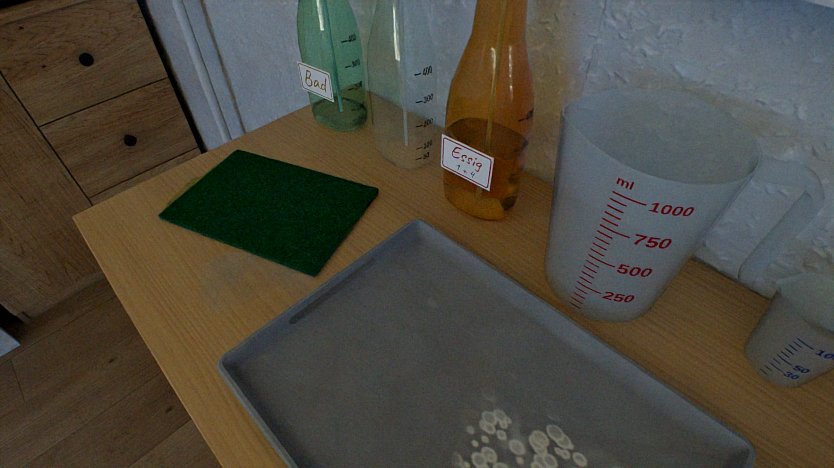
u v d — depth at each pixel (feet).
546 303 1.080
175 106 4.373
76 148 3.896
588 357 1.027
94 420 3.698
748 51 0.918
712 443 0.878
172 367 1.048
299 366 1.027
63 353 4.163
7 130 3.439
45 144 3.695
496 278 1.155
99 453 3.501
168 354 1.073
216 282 1.234
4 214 3.717
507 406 0.952
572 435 0.904
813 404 0.949
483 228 1.369
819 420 0.923
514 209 1.429
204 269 1.268
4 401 3.809
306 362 1.035
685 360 1.039
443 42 1.548
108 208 1.467
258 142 1.730
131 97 4.026
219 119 3.353
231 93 3.384
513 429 0.917
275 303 1.180
